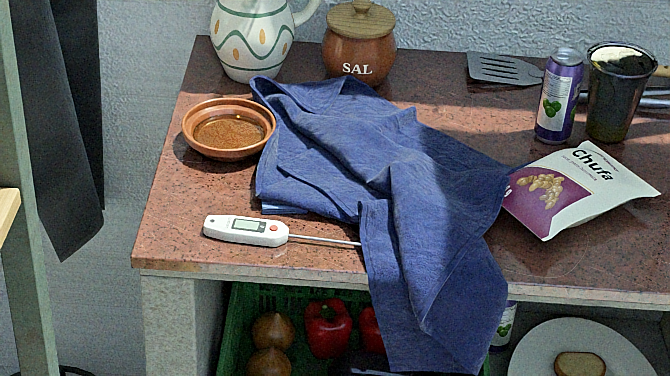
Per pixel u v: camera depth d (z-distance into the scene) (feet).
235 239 4.620
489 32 5.886
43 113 5.843
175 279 4.776
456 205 4.734
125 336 7.330
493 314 4.499
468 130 5.370
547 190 4.726
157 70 6.123
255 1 5.324
